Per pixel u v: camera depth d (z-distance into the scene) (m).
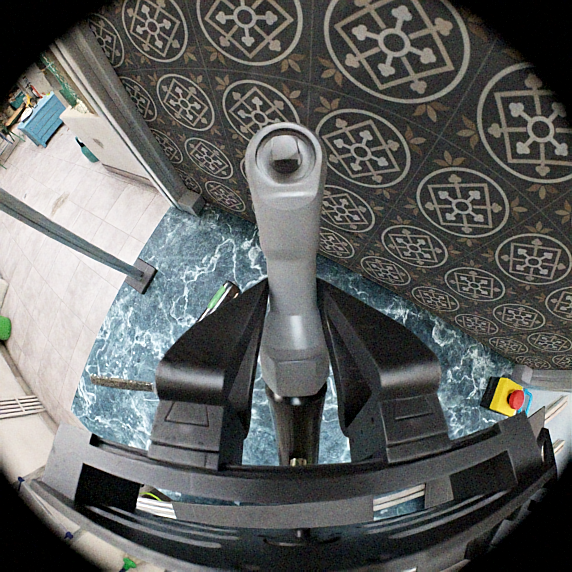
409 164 0.166
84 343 1.200
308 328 0.113
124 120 0.238
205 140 0.270
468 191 0.151
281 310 0.114
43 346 1.202
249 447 0.370
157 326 0.427
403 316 0.413
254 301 0.097
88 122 0.868
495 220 0.154
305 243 0.103
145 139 0.296
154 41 0.129
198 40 0.124
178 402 0.056
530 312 0.213
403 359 0.058
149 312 0.434
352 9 0.072
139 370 0.408
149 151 0.322
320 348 0.113
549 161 0.078
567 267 0.123
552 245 0.123
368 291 0.427
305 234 0.102
